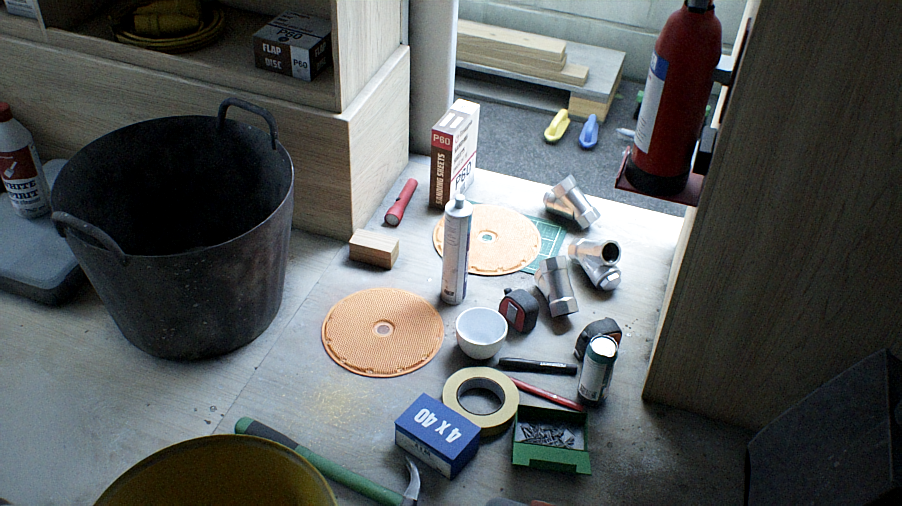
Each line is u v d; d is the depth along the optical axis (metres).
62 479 1.316
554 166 3.026
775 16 1.008
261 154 1.575
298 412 1.431
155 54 1.636
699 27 1.095
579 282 1.701
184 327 1.424
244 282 1.408
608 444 1.410
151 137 1.572
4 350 1.503
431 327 1.580
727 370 1.380
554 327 1.605
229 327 1.467
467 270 1.598
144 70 1.657
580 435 1.386
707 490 1.353
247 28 1.804
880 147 1.064
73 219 1.268
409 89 1.923
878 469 1.106
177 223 1.680
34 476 1.316
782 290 1.247
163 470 1.070
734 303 1.291
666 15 3.278
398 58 1.737
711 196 1.189
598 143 3.145
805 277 1.220
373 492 1.298
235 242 1.326
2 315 1.565
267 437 1.358
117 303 1.402
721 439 1.428
